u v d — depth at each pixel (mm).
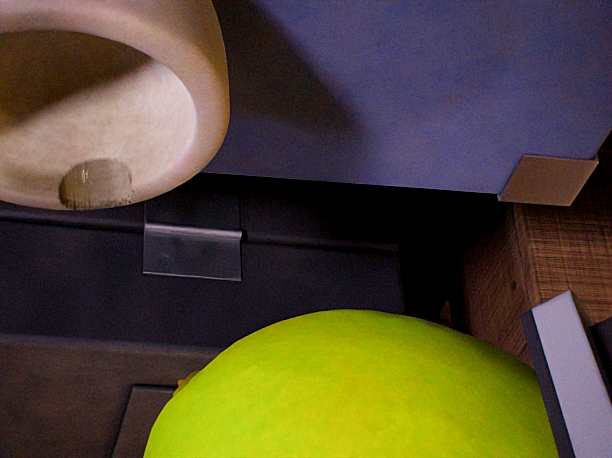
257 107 579
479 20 536
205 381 158
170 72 501
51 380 851
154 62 505
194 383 160
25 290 824
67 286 833
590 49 556
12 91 510
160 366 842
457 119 595
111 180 515
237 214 899
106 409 895
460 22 536
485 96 581
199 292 856
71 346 814
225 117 468
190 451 150
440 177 635
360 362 150
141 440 932
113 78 516
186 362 839
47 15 414
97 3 416
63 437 933
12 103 510
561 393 128
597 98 587
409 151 615
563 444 121
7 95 509
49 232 854
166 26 429
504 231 997
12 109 511
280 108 580
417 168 627
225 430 148
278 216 910
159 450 157
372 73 562
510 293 976
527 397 152
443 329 161
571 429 122
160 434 160
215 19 468
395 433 141
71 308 825
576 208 972
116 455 954
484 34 544
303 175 627
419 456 140
